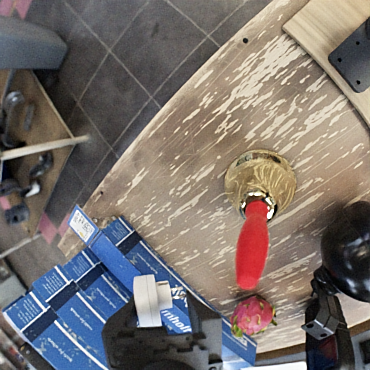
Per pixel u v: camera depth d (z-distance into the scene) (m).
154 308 0.200
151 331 0.146
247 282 0.125
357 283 0.174
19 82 1.372
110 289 0.404
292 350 0.405
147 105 1.200
